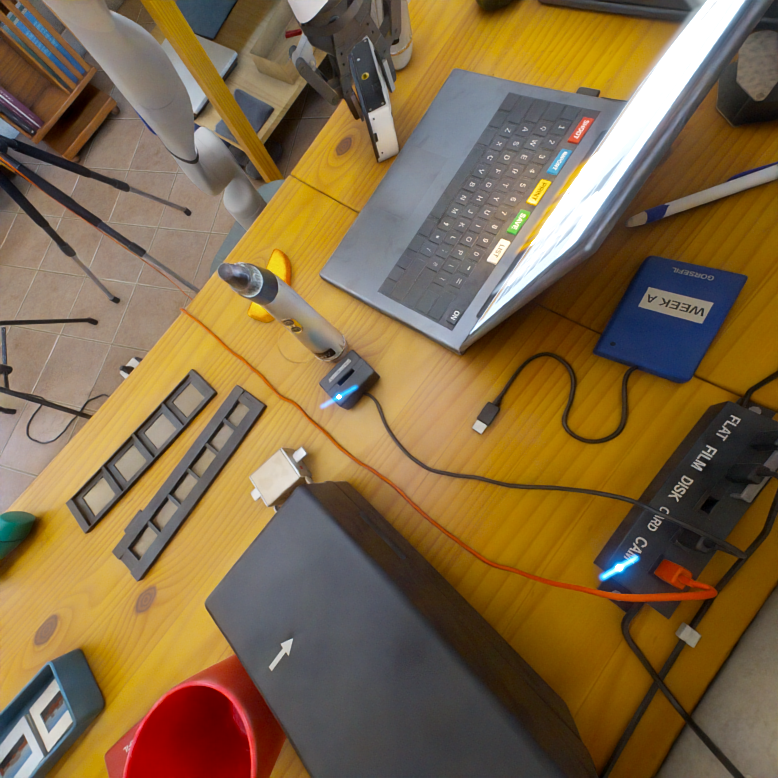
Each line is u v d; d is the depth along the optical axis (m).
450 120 0.444
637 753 0.278
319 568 0.253
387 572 0.246
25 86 1.751
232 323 0.478
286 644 0.247
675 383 0.326
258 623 0.255
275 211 0.506
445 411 0.372
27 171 1.061
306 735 0.231
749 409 0.306
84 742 0.387
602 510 0.316
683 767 0.266
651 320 0.330
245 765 0.318
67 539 0.455
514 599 0.316
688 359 0.315
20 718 0.408
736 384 0.316
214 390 0.454
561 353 0.357
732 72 0.382
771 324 0.321
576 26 0.446
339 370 0.384
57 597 0.438
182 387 0.469
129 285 1.619
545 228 0.319
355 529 0.271
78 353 1.590
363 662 0.232
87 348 1.585
